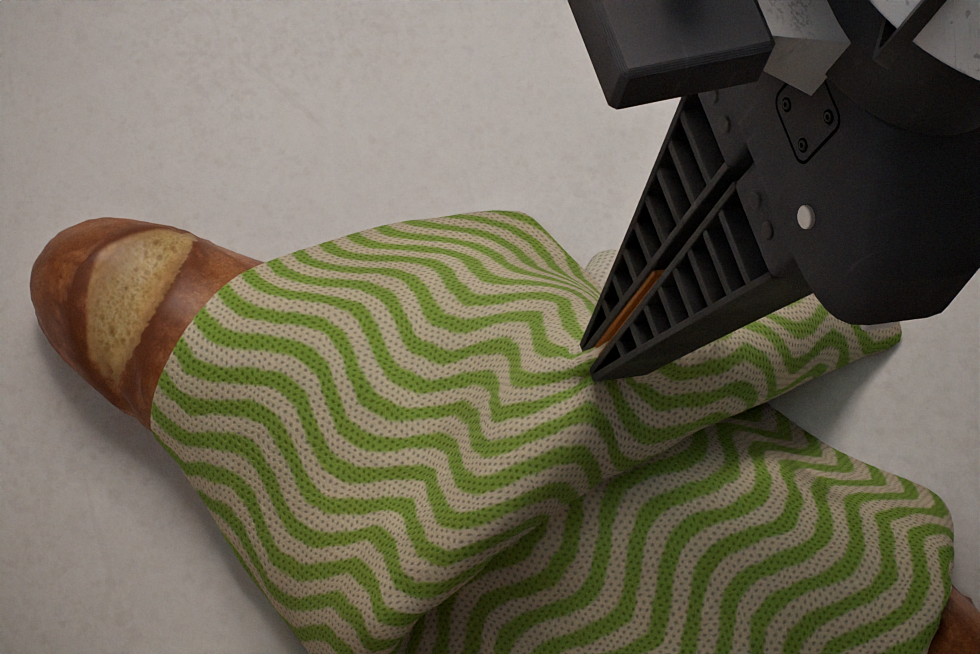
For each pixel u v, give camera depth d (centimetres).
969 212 65.7
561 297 82.5
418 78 92.8
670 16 60.2
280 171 91.2
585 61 93.3
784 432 87.3
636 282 75.2
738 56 60.2
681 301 74.1
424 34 93.5
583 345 78.4
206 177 91.0
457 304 83.8
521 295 83.1
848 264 65.3
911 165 64.4
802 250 66.5
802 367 84.9
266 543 82.8
